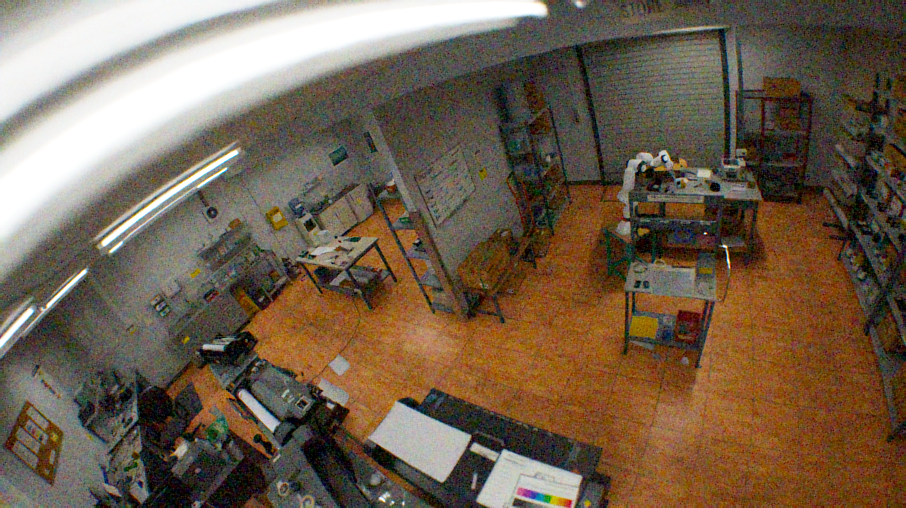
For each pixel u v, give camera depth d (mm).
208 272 5528
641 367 2502
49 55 64
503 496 1310
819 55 2069
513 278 3784
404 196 2969
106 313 3967
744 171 2546
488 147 3855
